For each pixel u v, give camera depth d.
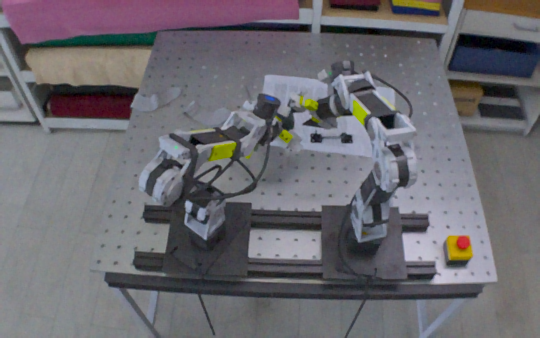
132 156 1.508
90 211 2.372
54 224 2.323
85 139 2.675
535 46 2.252
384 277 1.192
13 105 2.679
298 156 1.499
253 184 1.042
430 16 1.941
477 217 1.346
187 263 1.216
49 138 2.686
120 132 2.703
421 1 1.892
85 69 2.265
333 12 1.949
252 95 1.668
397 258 1.224
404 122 0.929
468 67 2.315
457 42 2.301
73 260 2.198
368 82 1.086
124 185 1.438
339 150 1.511
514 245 2.203
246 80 1.717
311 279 1.243
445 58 2.055
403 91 1.675
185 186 0.948
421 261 1.223
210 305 2.065
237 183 1.439
